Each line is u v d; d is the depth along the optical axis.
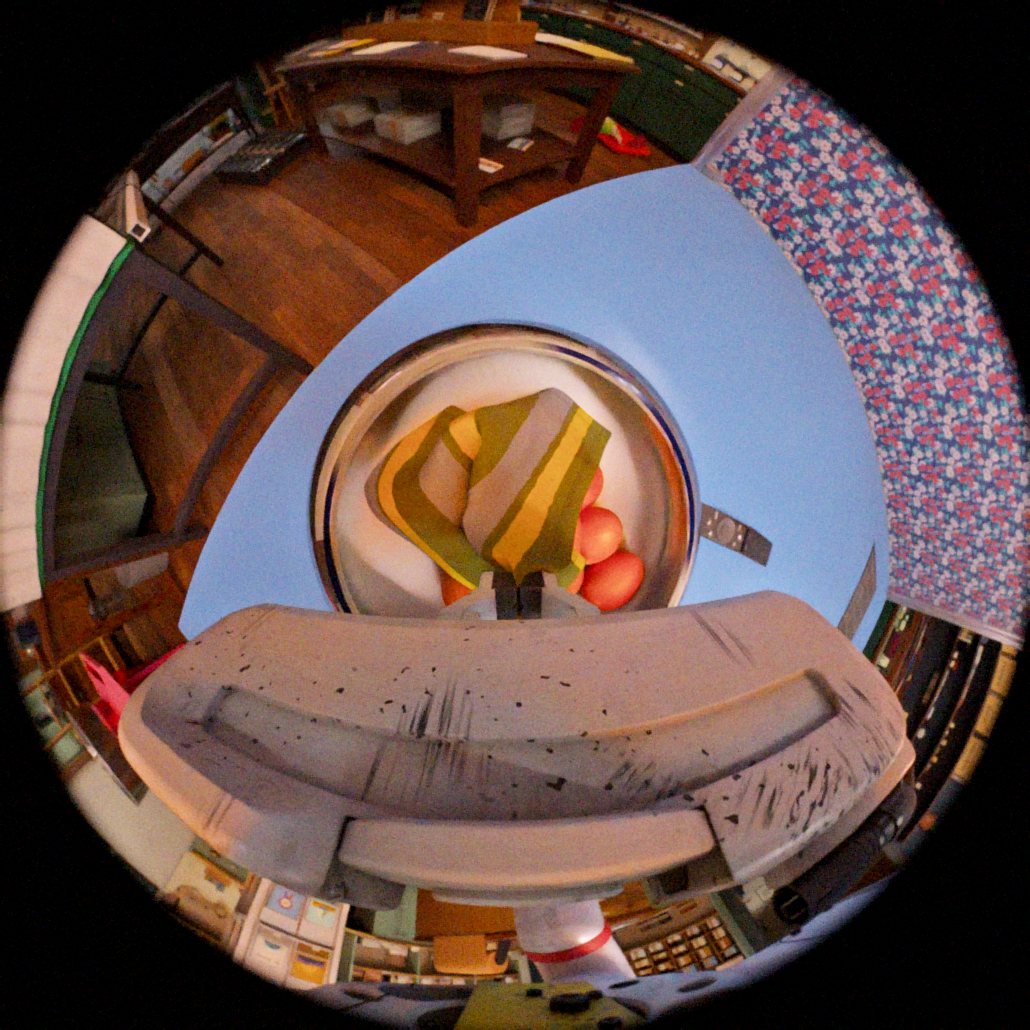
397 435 0.214
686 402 0.275
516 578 0.115
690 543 0.166
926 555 0.271
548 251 0.237
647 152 0.818
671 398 0.273
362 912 0.641
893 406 0.252
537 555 0.130
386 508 0.175
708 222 0.248
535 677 0.056
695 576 0.301
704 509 0.280
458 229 0.894
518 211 0.906
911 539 0.322
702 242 0.252
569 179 0.872
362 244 0.847
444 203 0.858
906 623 0.705
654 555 0.239
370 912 0.678
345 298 0.884
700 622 0.067
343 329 0.906
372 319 0.228
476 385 0.216
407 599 0.233
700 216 0.245
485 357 0.203
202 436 0.854
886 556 0.424
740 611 0.068
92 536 0.410
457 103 0.265
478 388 0.218
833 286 0.226
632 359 0.263
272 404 0.903
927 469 0.214
